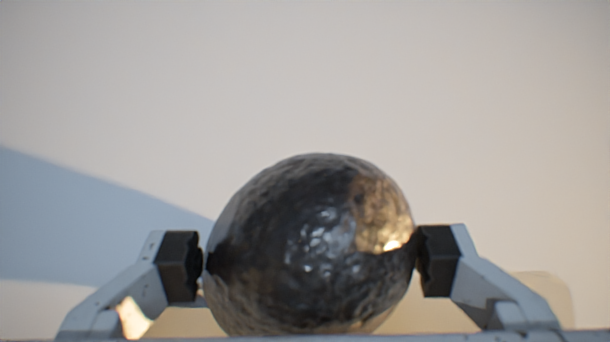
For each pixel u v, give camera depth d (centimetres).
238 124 19.9
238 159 19.7
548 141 21.2
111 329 10.4
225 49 20.2
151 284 12.5
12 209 18.6
